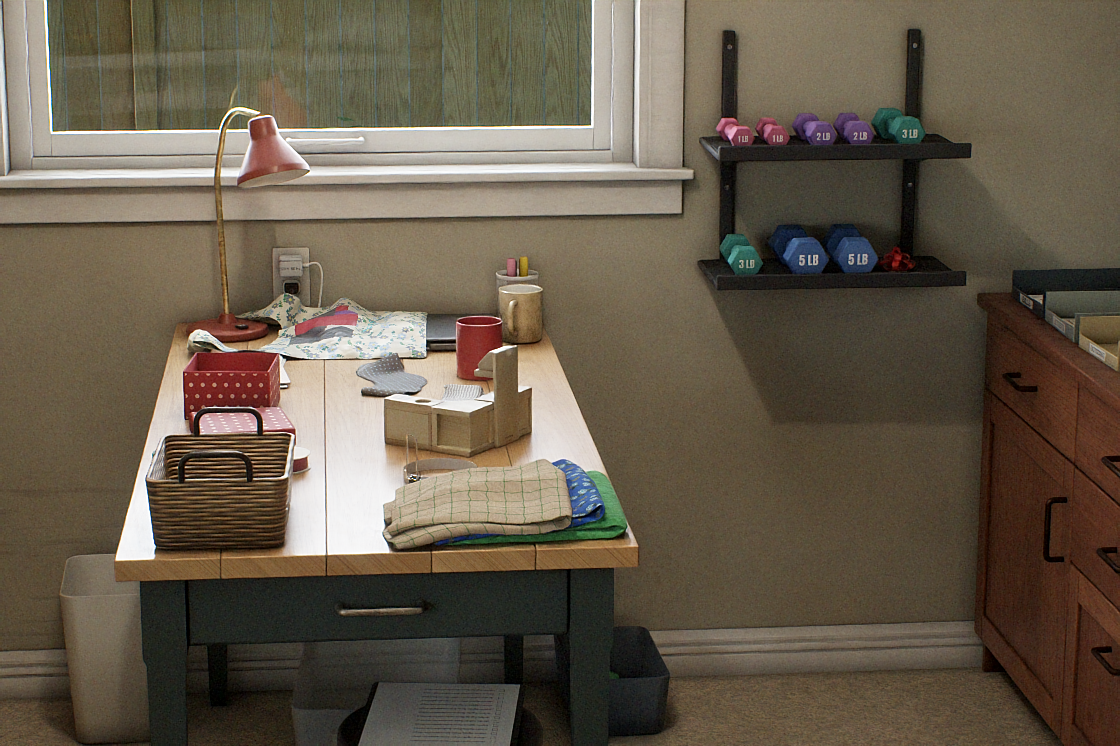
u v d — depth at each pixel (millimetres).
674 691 4879
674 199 4734
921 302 4844
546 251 4747
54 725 4696
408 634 3343
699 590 4937
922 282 4560
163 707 3329
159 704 3328
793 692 4875
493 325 4226
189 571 3252
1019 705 4807
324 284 4720
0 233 4637
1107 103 4788
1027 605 4616
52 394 4718
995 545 4830
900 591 4980
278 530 3284
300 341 4455
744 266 4562
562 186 4707
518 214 4711
